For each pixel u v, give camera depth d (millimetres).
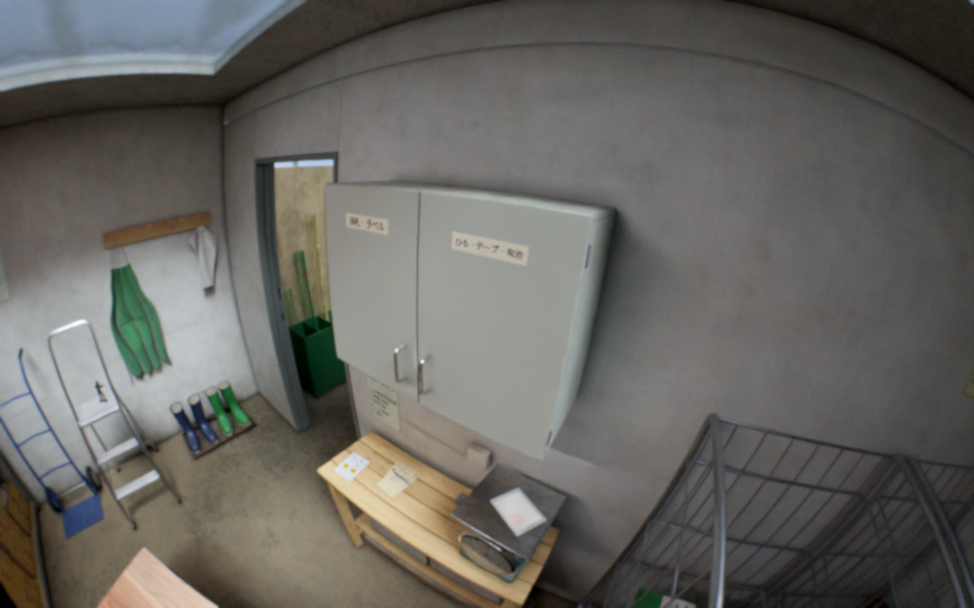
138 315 1366
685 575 875
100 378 1125
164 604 356
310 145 1211
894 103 312
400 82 920
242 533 1241
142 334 1407
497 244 594
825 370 553
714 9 475
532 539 781
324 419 2357
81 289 985
